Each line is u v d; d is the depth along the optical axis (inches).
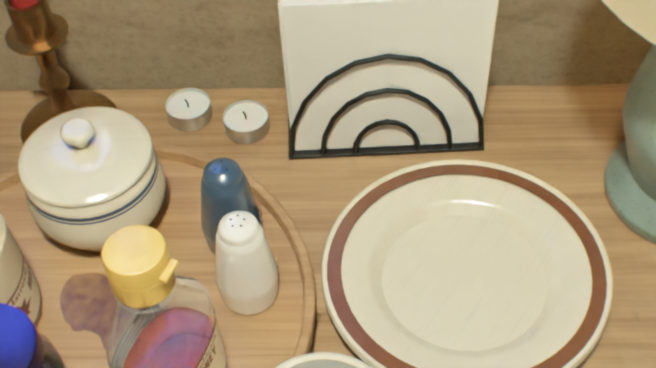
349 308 25.71
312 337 25.02
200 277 26.25
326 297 25.94
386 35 26.83
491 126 31.15
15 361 19.96
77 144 24.60
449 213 28.35
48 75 29.41
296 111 29.09
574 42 35.01
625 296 26.84
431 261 27.32
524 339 25.38
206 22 34.53
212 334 21.77
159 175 26.16
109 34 35.05
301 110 28.75
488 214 28.22
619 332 26.10
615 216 28.65
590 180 29.57
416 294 26.62
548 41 34.99
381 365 24.59
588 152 30.31
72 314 25.61
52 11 34.24
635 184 27.94
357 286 26.38
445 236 27.88
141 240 18.99
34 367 20.16
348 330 25.29
